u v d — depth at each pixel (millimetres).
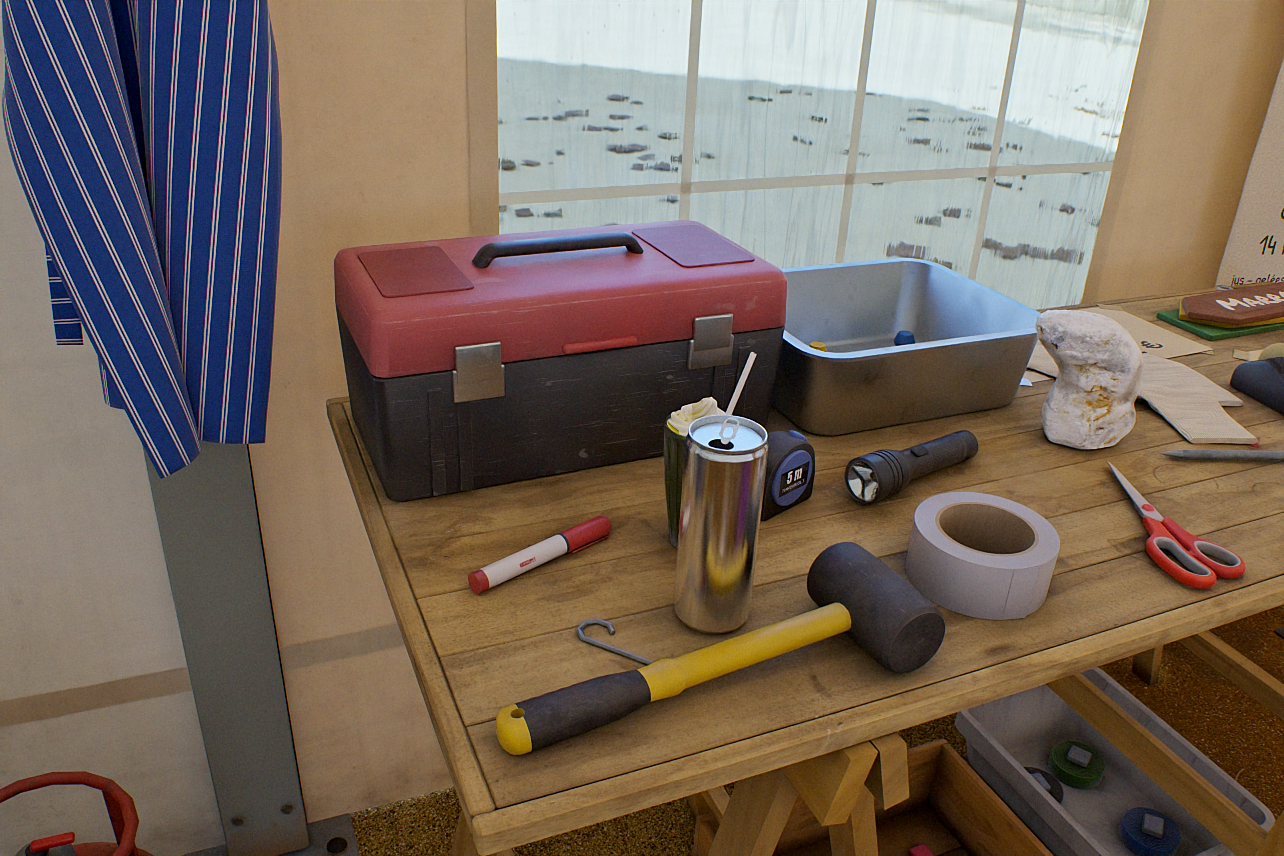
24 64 820
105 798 1096
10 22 814
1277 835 1282
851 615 728
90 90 841
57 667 1243
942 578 792
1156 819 1529
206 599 1225
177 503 1159
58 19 814
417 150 1152
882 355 1004
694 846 1406
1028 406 1148
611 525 887
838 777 687
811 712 687
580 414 937
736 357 981
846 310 1277
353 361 942
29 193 856
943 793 1538
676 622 769
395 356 836
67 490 1155
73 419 1124
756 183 1339
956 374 1078
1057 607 805
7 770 1276
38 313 1063
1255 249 1682
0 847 1318
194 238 931
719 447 712
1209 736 1755
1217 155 1670
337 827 1500
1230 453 1041
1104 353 1001
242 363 990
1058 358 1030
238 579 1231
